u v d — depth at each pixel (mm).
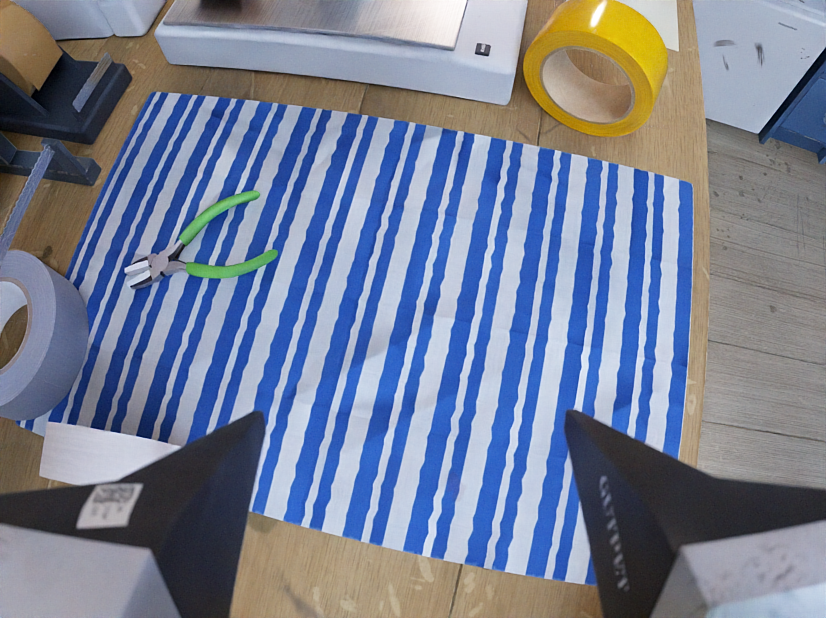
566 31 374
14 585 57
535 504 362
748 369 1277
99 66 439
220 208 431
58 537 66
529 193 443
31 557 62
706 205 441
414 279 418
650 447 103
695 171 452
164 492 84
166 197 447
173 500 82
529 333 403
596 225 433
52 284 368
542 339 401
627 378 391
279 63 471
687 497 81
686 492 83
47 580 59
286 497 365
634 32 368
